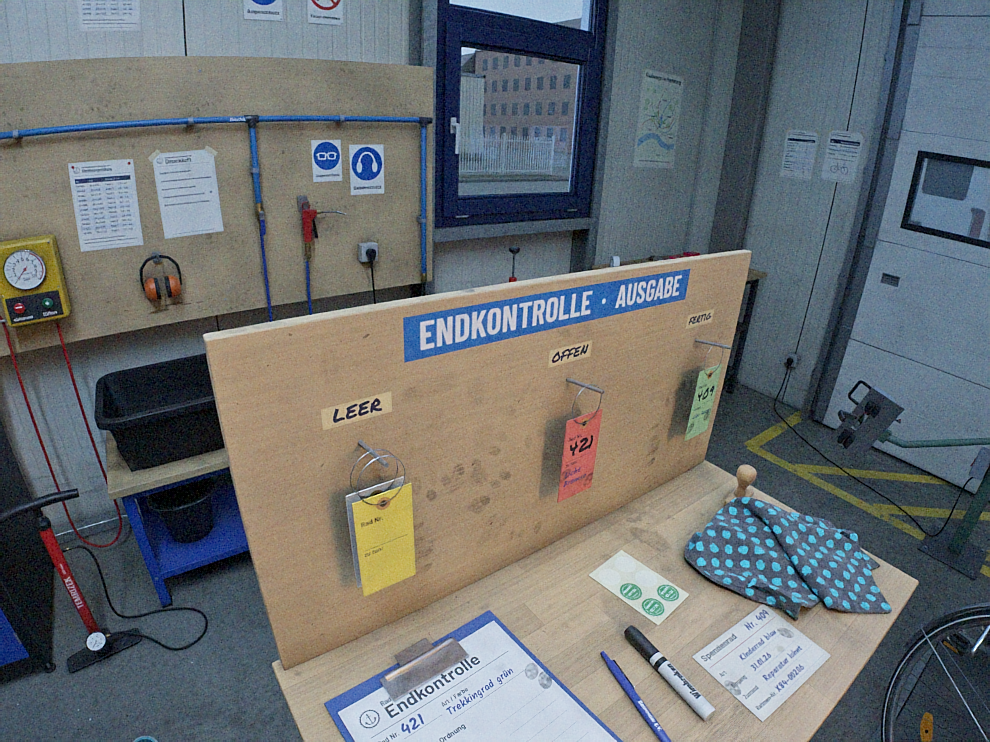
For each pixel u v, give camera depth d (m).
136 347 1.970
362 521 0.480
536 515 0.716
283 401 0.442
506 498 0.664
